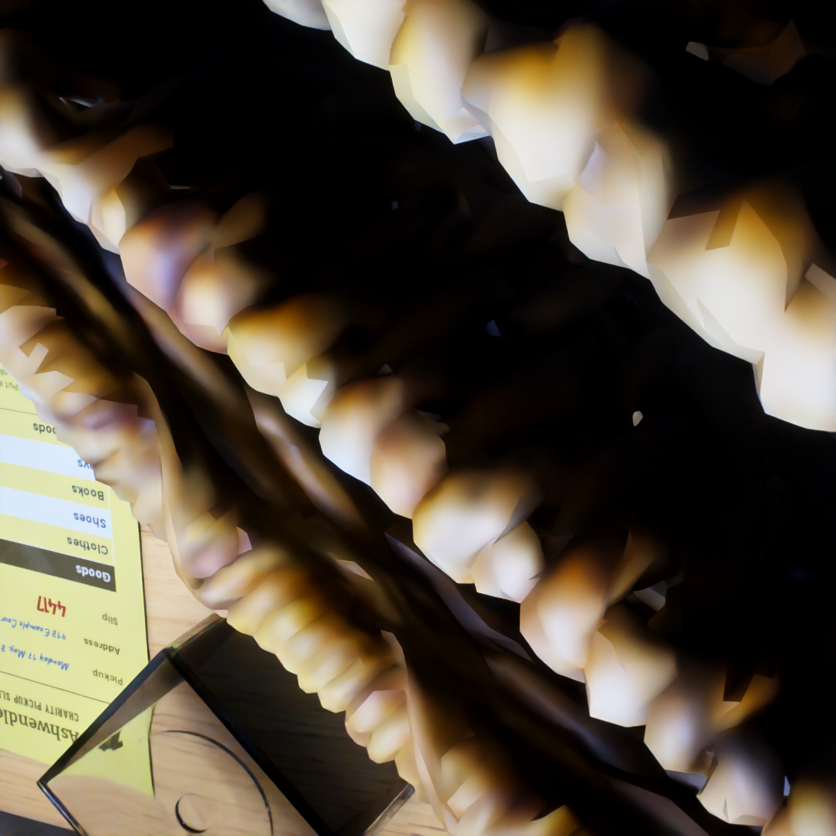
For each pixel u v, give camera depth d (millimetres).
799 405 148
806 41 222
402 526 345
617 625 222
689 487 276
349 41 160
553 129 151
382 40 160
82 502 480
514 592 227
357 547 332
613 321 314
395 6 157
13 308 298
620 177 149
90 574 488
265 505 324
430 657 314
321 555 320
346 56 348
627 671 218
